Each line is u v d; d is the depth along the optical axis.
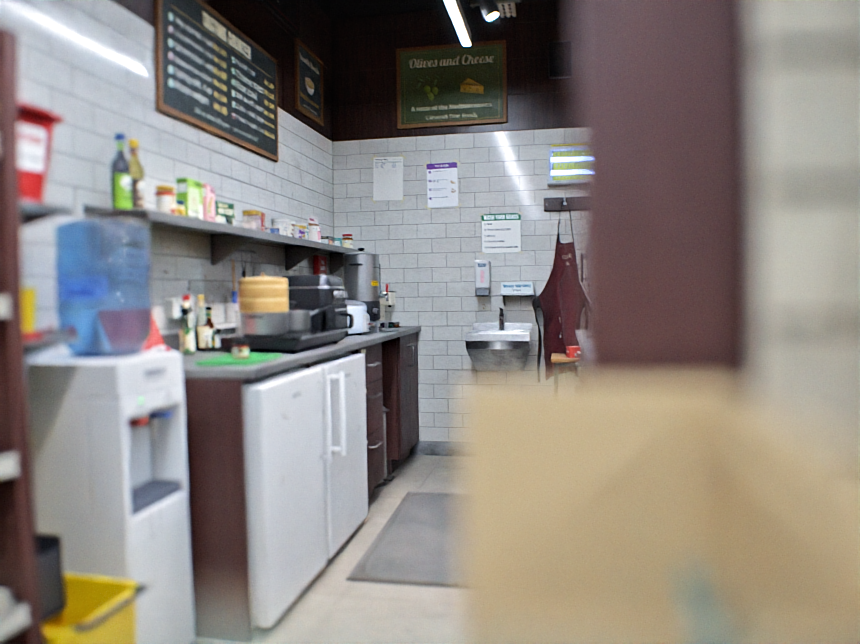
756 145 0.493
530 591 0.531
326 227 4.542
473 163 4.480
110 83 2.323
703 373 0.518
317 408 2.587
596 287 0.531
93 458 1.799
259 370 2.125
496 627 0.537
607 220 0.527
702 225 0.513
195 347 2.713
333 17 4.617
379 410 3.626
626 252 0.525
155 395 1.923
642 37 0.515
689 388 0.501
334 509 2.769
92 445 1.798
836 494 0.256
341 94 4.632
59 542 1.717
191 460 2.137
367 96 4.597
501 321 4.346
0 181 1.337
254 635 2.176
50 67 2.033
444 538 3.038
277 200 3.750
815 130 0.471
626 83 0.519
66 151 2.113
